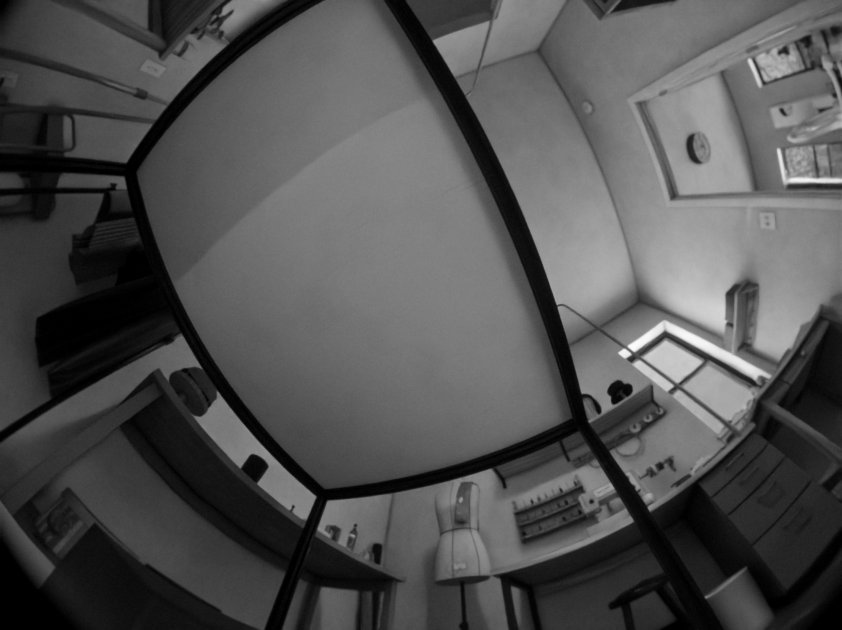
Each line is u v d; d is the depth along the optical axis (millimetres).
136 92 401
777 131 1474
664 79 1038
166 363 801
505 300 460
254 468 583
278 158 398
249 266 442
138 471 416
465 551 895
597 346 2461
